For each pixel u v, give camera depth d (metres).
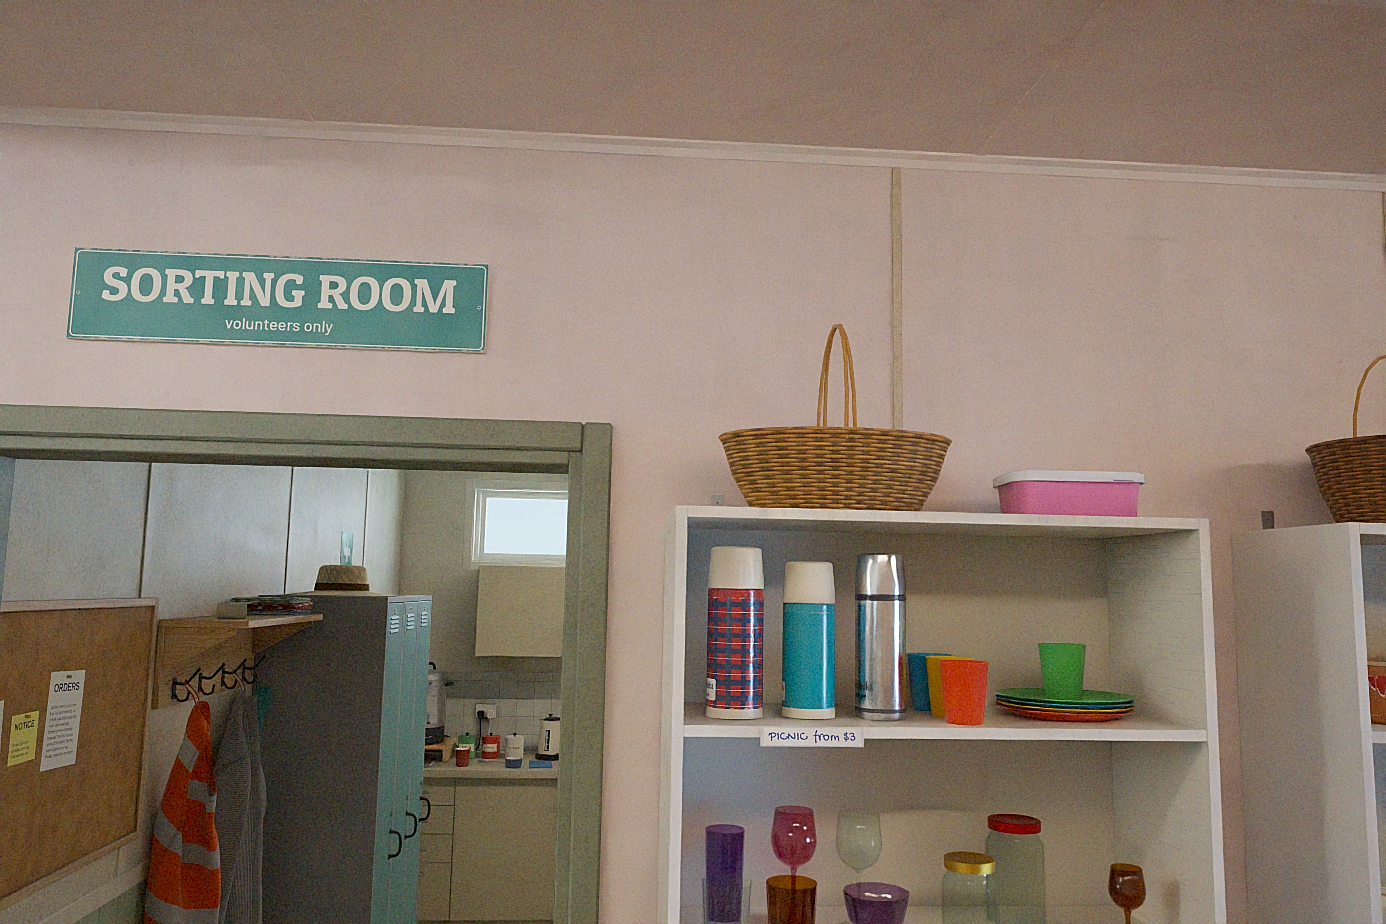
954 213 1.894
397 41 1.532
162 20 1.487
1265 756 1.742
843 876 1.729
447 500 6.060
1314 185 1.948
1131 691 1.728
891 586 1.559
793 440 1.544
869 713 1.542
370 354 1.782
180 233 1.783
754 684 1.530
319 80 1.656
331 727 3.559
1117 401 1.874
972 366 1.861
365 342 1.774
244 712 3.204
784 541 1.790
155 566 2.783
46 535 2.244
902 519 1.510
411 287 1.792
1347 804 1.546
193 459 1.814
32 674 2.176
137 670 2.659
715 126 1.793
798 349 1.841
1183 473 1.867
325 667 3.581
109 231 1.774
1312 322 1.921
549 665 5.990
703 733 1.453
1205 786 1.507
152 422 1.725
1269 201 1.944
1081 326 1.886
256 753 3.211
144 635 2.693
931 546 1.808
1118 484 1.603
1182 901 1.558
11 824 2.114
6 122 1.778
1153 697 1.658
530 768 5.395
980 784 1.765
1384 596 1.857
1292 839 1.668
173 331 1.752
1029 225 1.902
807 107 1.716
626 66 1.593
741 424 1.816
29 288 1.752
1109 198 1.920
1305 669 1.648
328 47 1.553
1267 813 1.732
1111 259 1.906
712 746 1.739
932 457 1.590
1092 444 1.860
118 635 2.551
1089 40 1.492
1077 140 1.821
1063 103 1.685
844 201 1.881
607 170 1.854
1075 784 1.777
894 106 1.707
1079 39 1.486
